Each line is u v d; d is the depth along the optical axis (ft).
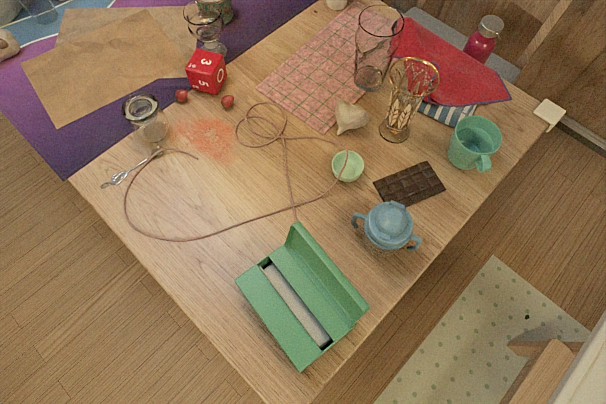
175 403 3.913
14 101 2.586
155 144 2.467
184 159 2.425
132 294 4.354
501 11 4.776
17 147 5.120
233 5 2.995
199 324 2.020
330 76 2.701
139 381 3.991
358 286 2.115
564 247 4.666
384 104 2.625
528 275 4.517
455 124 2.520
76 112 2.552
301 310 1.929
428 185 2.357
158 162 2.413
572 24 4.319
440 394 3.981
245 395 3.954
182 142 2.476
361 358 4.118
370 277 2.136
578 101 4.909
